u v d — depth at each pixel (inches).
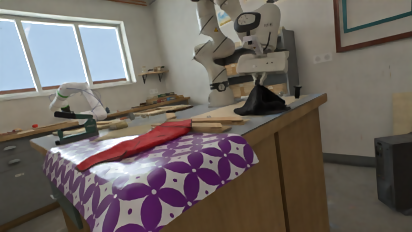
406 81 68.28
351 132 81.88
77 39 122.98
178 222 16.85
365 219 54.58
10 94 102.44
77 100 117.25
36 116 104.64
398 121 70.13
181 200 13.78
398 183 53.49
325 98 39.99
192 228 17.87
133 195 12.70
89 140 34.38
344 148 84.86
